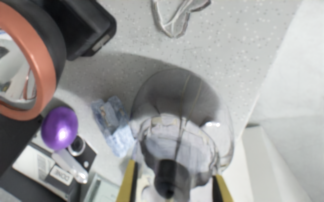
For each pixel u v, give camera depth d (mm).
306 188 1145
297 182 1103
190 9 154
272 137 1123
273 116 1084
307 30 905
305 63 949
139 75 196
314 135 1037
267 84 1042
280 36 141
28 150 313
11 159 216
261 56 150
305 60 945
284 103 1041
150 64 187
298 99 1010
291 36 935
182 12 161
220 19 152
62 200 321
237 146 451
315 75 950
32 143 305
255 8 141
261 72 153
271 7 137
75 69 225
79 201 308
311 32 902
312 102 991
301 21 902
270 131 1116
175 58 176
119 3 179
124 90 209
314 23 887
